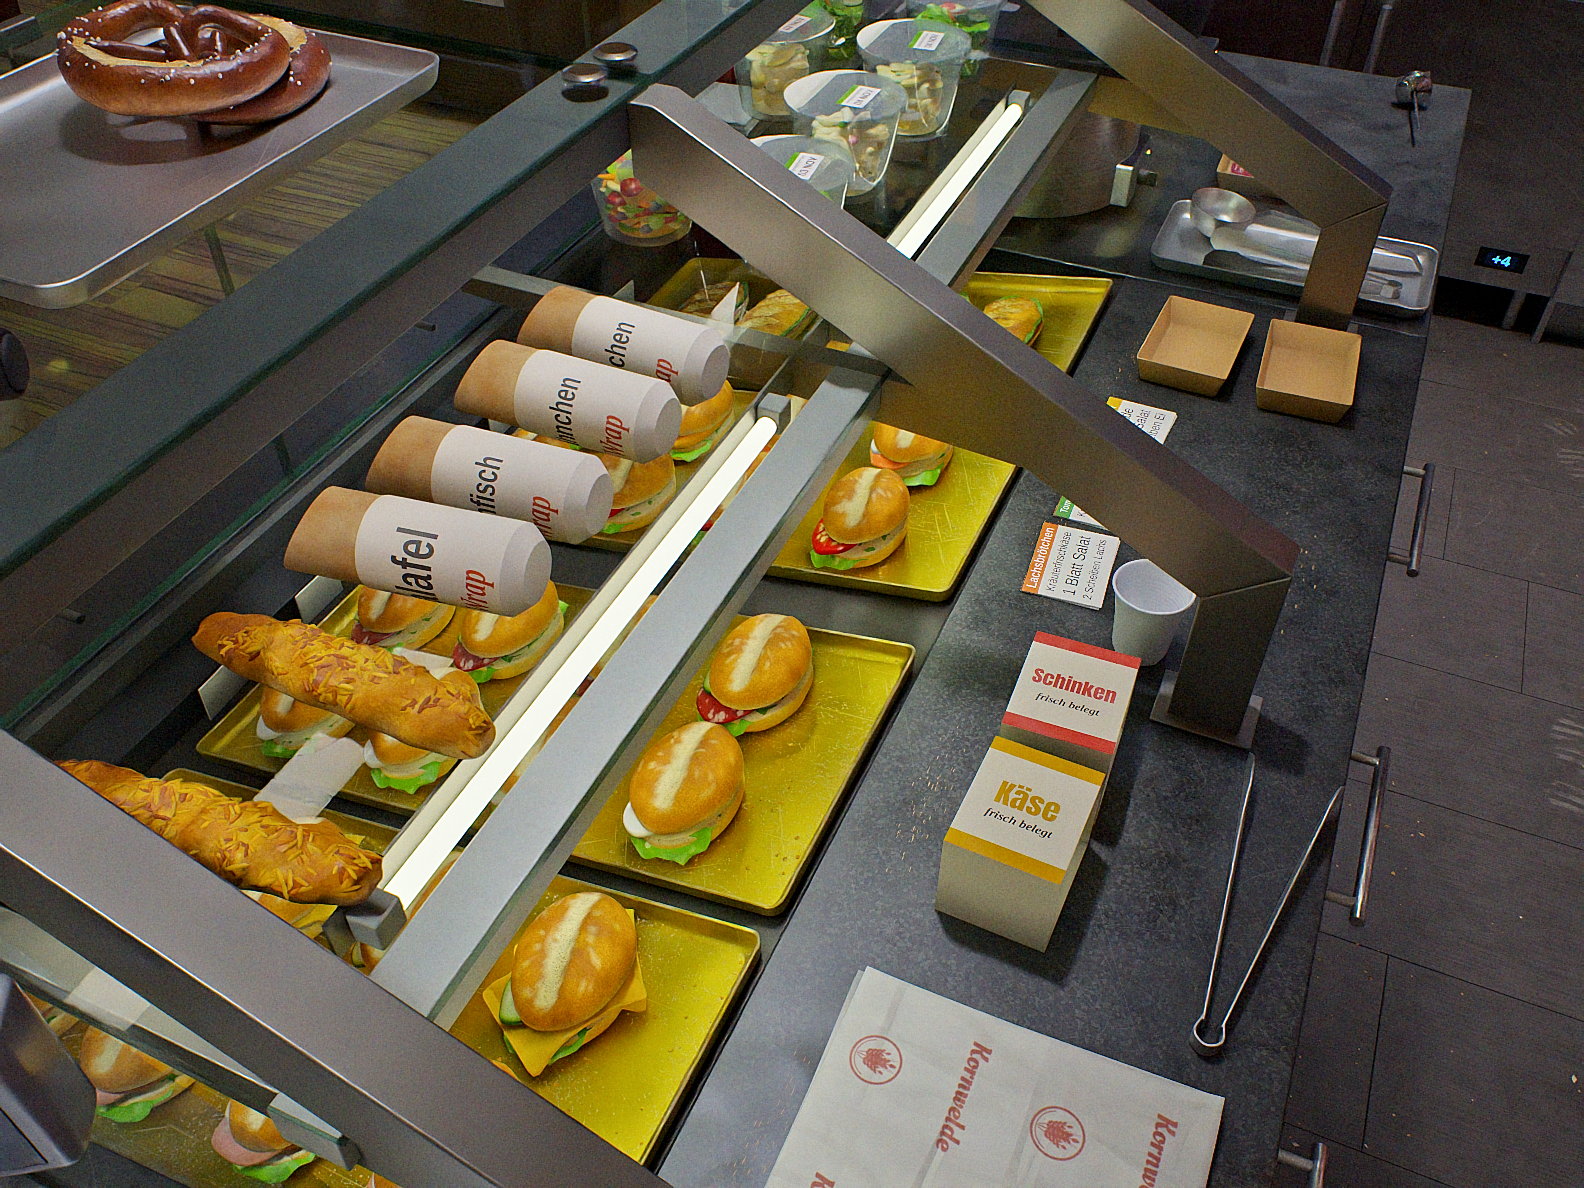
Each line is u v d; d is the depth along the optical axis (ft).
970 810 3.107
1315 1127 5.978
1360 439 4.640
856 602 4.128
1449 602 8.503
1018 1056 2.914
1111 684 3.403
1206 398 4.822
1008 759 3.220
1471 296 11.279
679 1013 3.060
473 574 2.600
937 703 3.727
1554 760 7.545
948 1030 2.959
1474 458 9.618
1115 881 3.292
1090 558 4.162
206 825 2.198
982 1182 2.711
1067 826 3.073
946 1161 2.742
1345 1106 6.050
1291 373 4.935
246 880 2.168
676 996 3.097
